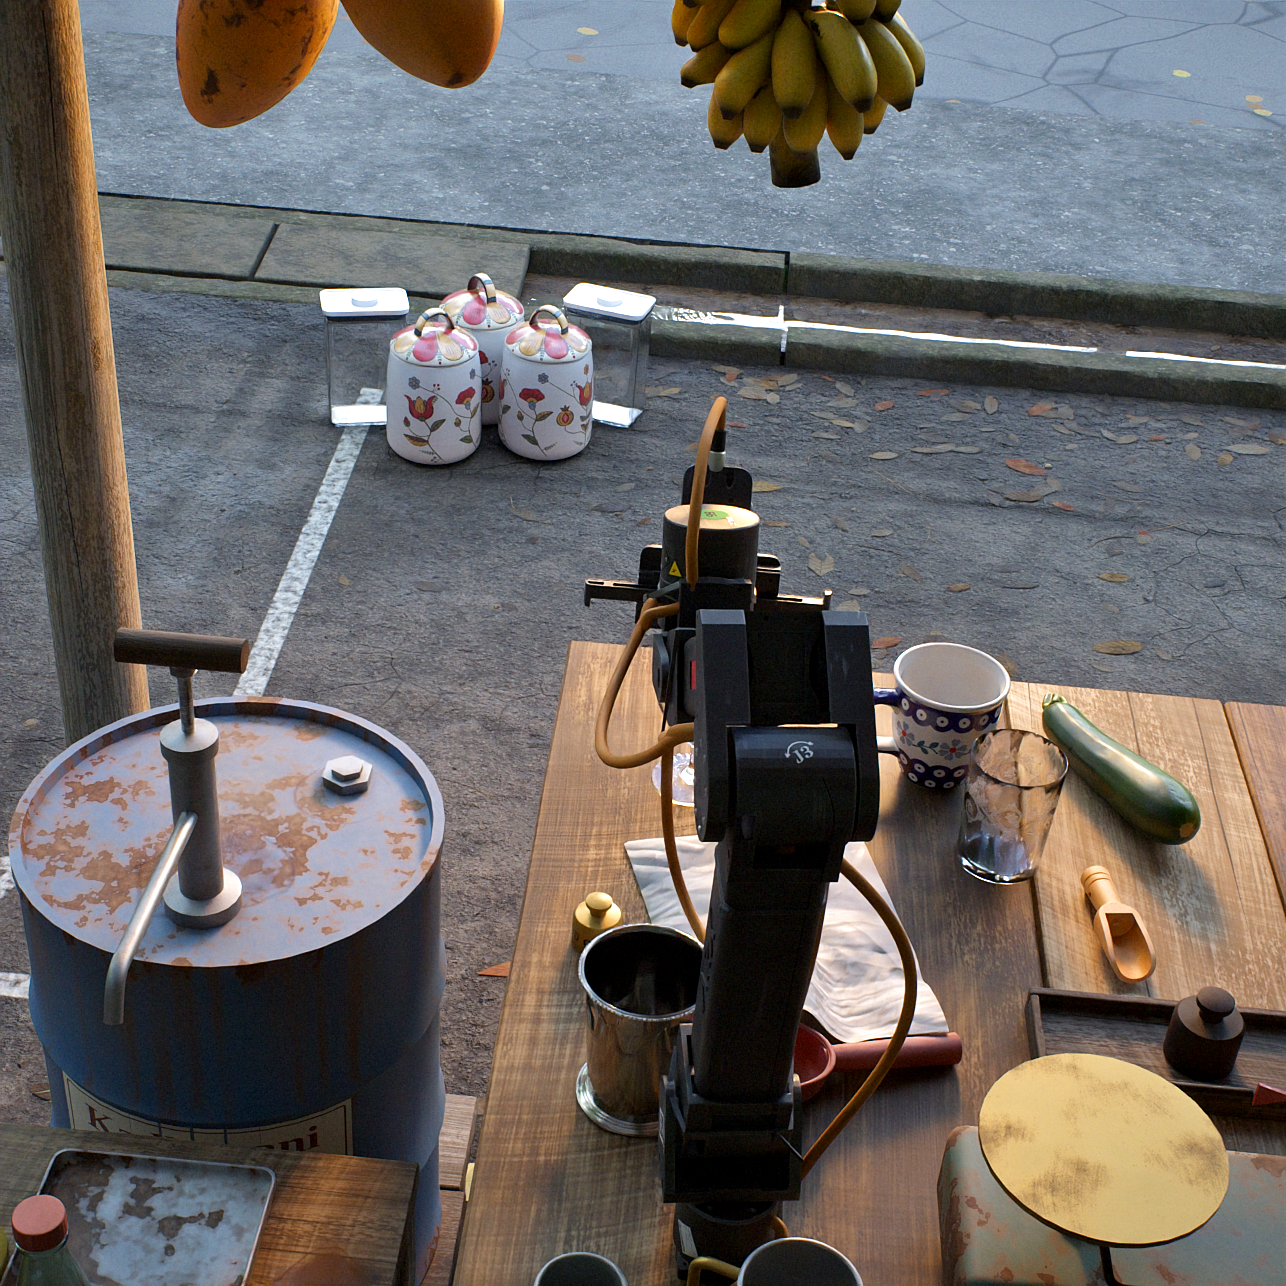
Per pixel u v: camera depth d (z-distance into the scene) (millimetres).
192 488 3523
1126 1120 1123
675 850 1276
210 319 4033
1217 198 4869
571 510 3543
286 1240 1448
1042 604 3379
